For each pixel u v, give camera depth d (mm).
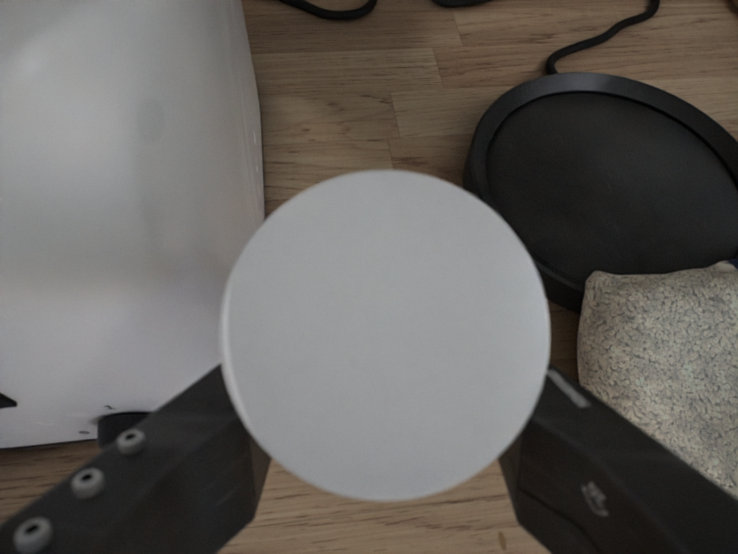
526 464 96
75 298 131
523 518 100
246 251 97
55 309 133
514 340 89
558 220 299
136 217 126
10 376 160
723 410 231
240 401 91
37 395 175
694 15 429
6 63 93
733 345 238
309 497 236
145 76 116
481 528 233
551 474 91
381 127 349
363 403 88
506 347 89
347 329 91
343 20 402
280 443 88
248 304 94
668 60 399
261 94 358
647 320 231
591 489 83
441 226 94
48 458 238
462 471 85
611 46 404
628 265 287
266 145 336
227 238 180
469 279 92
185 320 168
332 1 413
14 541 68
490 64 386
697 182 319
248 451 100
